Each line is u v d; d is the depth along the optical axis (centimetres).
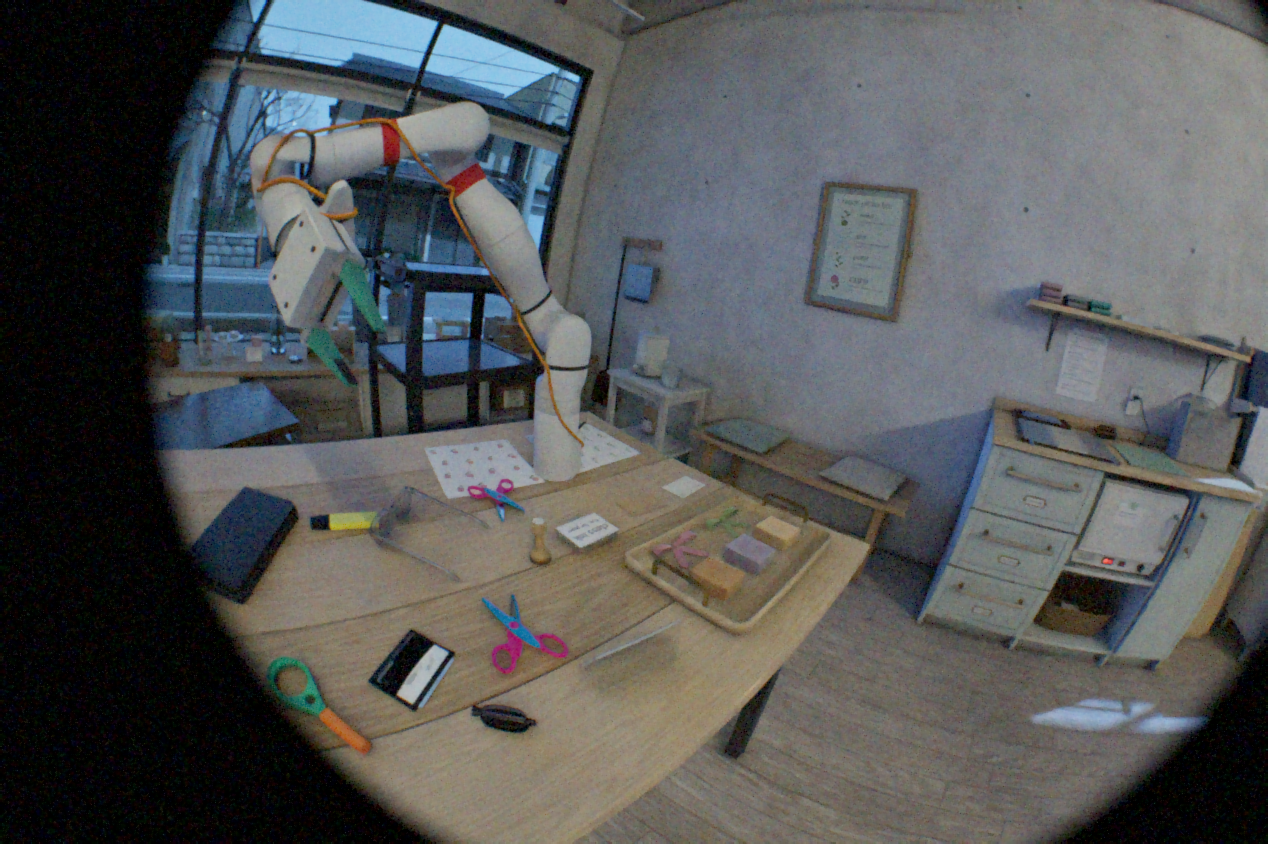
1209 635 64.4
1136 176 120.7
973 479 155.9
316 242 21.9
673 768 23.9
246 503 23.4
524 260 62.8
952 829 35.9
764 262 226.3
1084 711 63.0
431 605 32.8
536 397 72.5
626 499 74.0
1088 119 131.5
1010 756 56.2
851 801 52.0
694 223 253.0
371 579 31.0
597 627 40.6
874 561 176.0
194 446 37.6
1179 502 77.9
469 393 195.5
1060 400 145.0
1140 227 122.0
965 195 168.9
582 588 47.1
